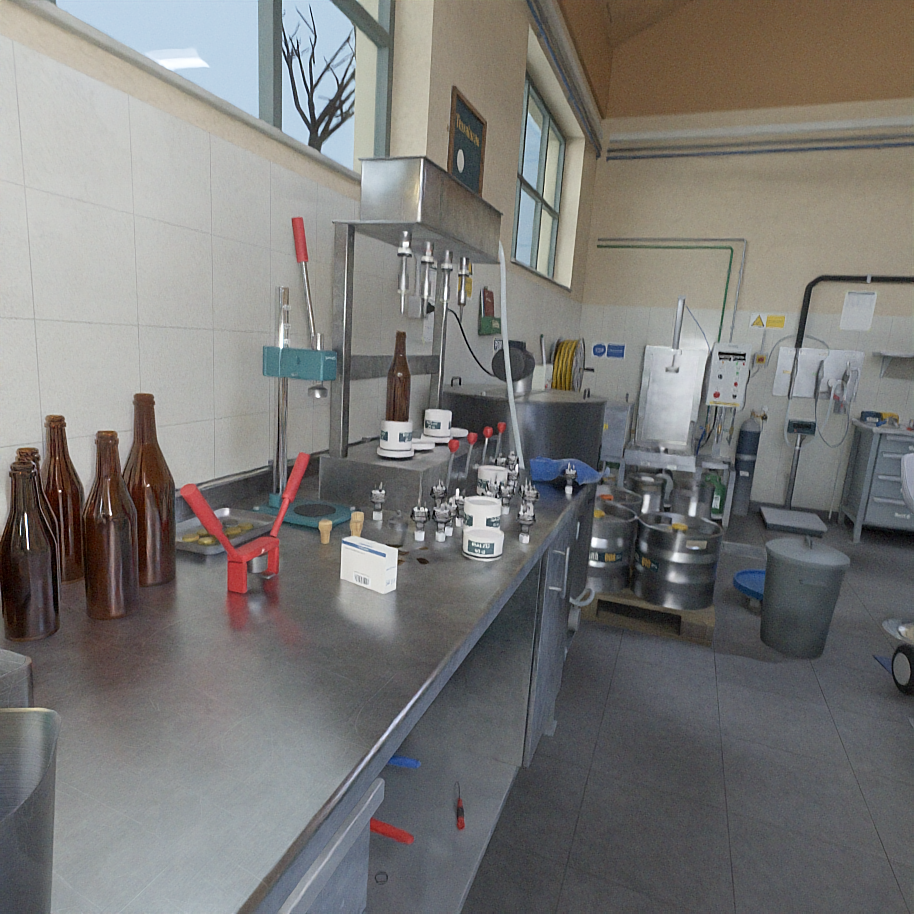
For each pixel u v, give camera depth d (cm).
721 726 227.5
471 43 253.7
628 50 525.0
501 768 169.9
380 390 217.2
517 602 163.4
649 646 284.4
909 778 207.4
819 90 484.2
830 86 481.5
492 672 169.2
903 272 483.4
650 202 536.7
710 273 529.1
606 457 506.1
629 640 288.8
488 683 170.2
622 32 508.8
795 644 283.3
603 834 173.5
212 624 87.9
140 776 58.3
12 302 98.0
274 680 75.0
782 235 506.9
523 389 244.6
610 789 191.1
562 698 237.7
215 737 64.2
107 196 110.8
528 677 165.7
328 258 177.0
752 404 533.5
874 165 479.5
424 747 176.3
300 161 159.9
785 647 285.7
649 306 549.8
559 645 197.0
